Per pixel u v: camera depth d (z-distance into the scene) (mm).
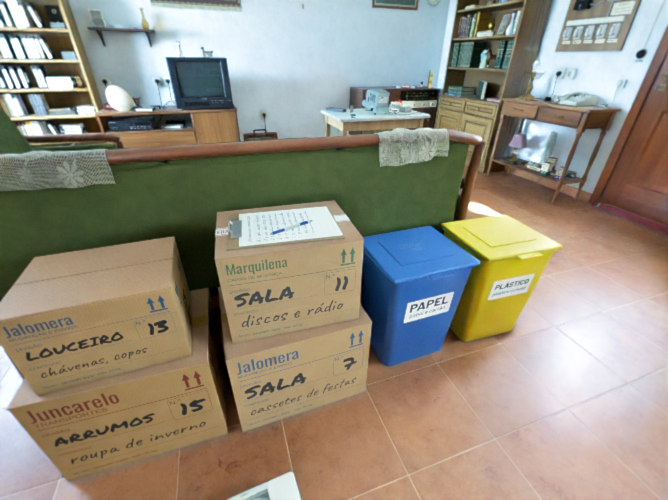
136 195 1028
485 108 3438
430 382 1272
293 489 906
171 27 3341
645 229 2463
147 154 966
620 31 2486
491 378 1291
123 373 866
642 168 2518
